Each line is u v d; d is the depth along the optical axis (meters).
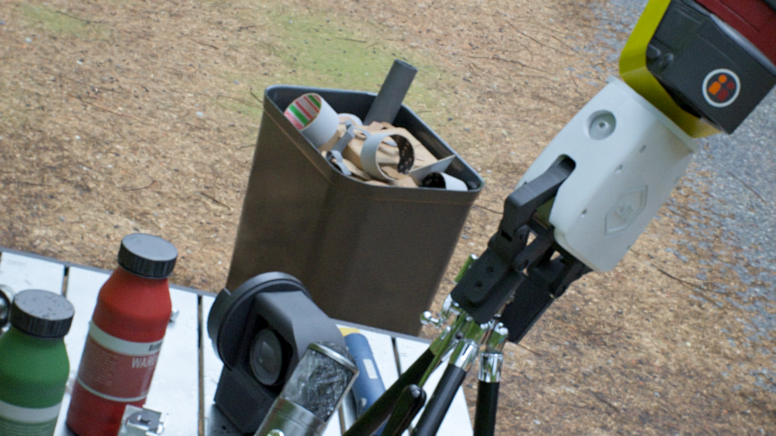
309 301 2.150
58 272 2.366
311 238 3.581
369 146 3.614
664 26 1.348
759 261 5.102
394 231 3.569
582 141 1.337
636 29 1.373
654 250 4.972
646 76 1.348
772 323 4.785
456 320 1.395
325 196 3.541
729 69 1.309
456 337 1.396
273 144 3.701
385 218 3.545
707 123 1.375
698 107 1.313
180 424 2.145
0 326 2.205
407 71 3.807
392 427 1.384
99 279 2.379
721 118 1.318
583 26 6.439
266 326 2.155
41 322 1.837
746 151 5.820
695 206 5.320
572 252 1.357
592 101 1.349
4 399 1.858
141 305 2.012
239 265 3.809
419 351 2.446
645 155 1.342
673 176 1.387
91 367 2.041
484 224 4.822
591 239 1.357
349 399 2.294
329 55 5.553
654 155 1.349
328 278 3.577
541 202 1.332
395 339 2.459
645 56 1.348
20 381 1.849
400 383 1.409
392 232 3.568
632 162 1.337
